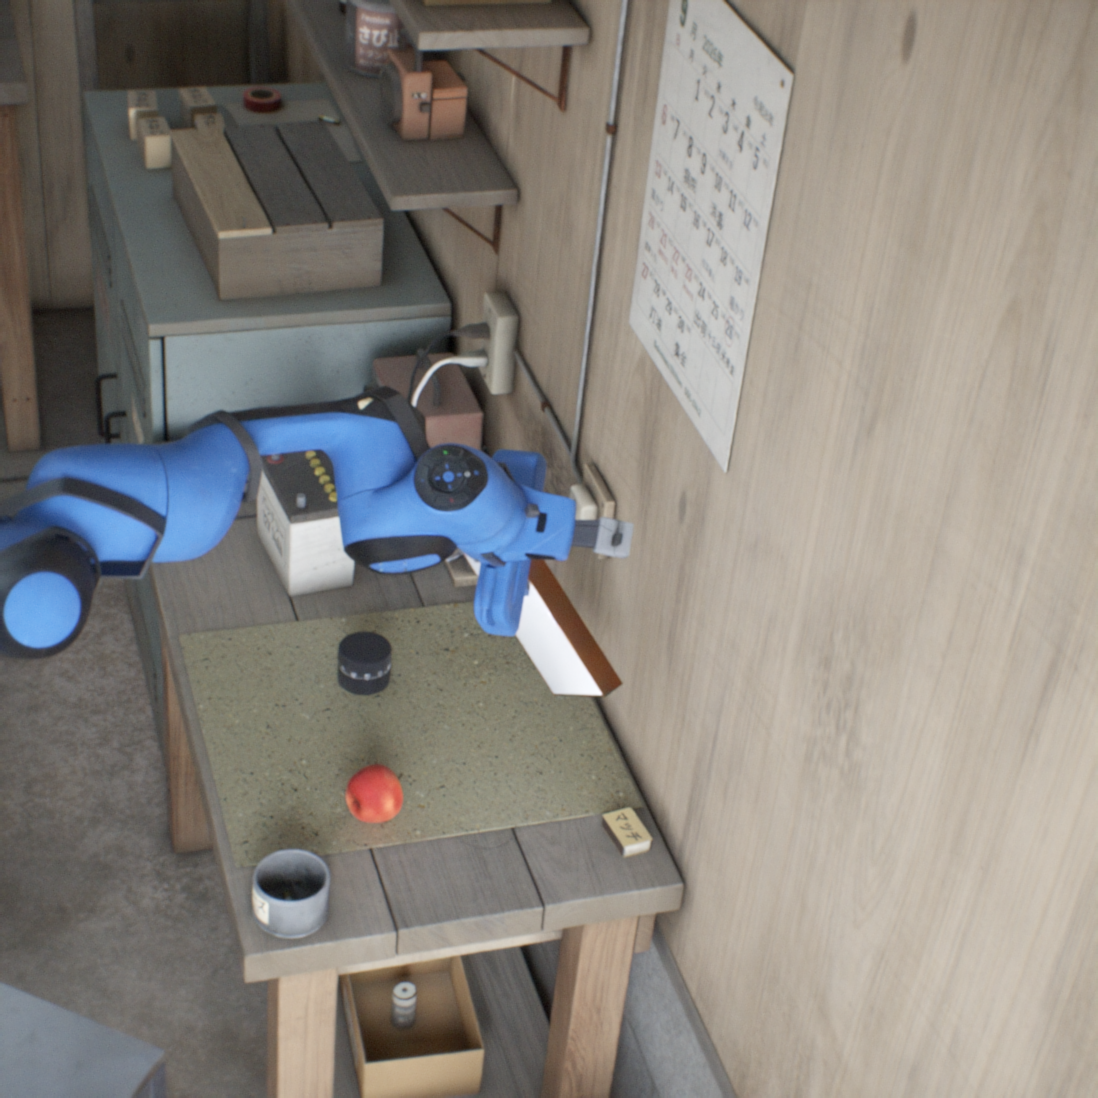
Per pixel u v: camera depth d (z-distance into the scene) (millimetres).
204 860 3248
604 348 2340
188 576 2632
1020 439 1461
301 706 2441
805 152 1757
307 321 2893
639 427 2254
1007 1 1414
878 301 1654
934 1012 1698
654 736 2322
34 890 3163
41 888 3168
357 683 2455
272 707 2435
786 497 1878
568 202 2409
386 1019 2795
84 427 4218
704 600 2118
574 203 2388
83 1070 2101
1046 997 1513
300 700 2450
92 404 4291
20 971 3030
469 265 2870
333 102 3474
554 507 2077
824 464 1790
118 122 3336
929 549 1615
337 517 2567
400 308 2926
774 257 1845
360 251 2924
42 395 4302
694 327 2048
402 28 2652
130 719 3503
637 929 2324
